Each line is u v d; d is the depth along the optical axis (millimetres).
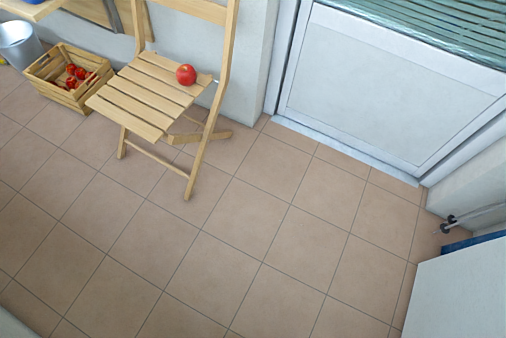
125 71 1029
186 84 977
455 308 789
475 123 994
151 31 1233
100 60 1478
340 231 1250
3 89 1583
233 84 1291
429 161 1259
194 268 1151
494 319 654
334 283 1141
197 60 1270
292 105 1450
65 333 1003
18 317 1019
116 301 1071
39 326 1008
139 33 1056
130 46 1412
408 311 1014
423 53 898
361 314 1083
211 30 1087
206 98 1477
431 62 907
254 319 1066
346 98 1242
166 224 1235
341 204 1312
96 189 1297
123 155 1368
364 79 1116
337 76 1172
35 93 1574
